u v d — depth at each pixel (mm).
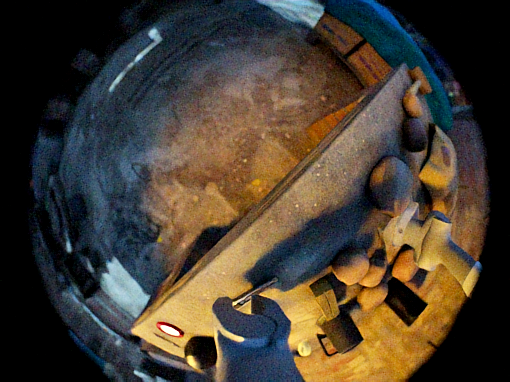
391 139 189
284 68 792
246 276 202
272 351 63
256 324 91
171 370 405
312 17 600
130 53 469
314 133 852
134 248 923
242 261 195
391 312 266
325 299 197
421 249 143
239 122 856
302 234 198
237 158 906
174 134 809
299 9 547
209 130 842
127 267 951
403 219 198
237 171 924
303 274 217
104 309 730
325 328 233
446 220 92
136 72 589
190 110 789
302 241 201
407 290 206
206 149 866
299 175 187
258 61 755
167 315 208
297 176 191
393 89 165
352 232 214
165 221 924
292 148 938
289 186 187
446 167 142
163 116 764
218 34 628
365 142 182
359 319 341
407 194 141
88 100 470
